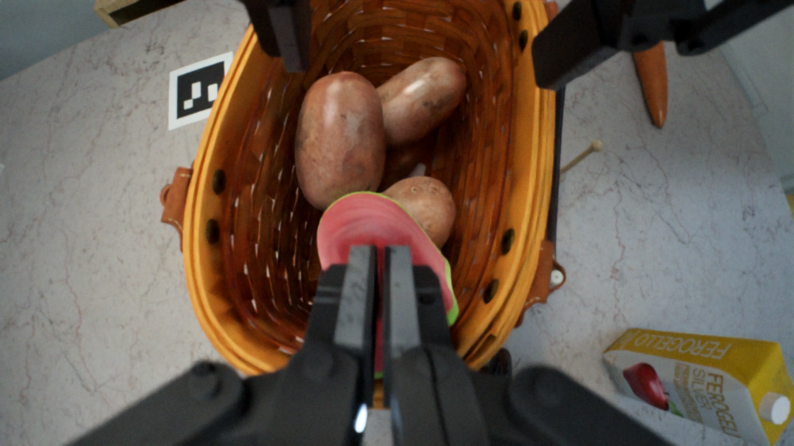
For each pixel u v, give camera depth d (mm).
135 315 335
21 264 336
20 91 391
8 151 368
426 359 53
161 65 404
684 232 384
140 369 322
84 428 300
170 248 354
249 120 183
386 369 63
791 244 391
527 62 179
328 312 72
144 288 342
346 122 212
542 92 165
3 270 332
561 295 361
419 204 234
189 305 342
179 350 331
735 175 410
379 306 85
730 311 364
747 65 469
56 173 365
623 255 374
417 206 234
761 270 379
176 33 416
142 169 371
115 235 353
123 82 397
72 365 315
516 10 188
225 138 160
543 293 139
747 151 422
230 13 425
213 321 134
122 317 333
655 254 376
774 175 417
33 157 368
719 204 397
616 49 81
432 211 234
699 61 454
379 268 87
